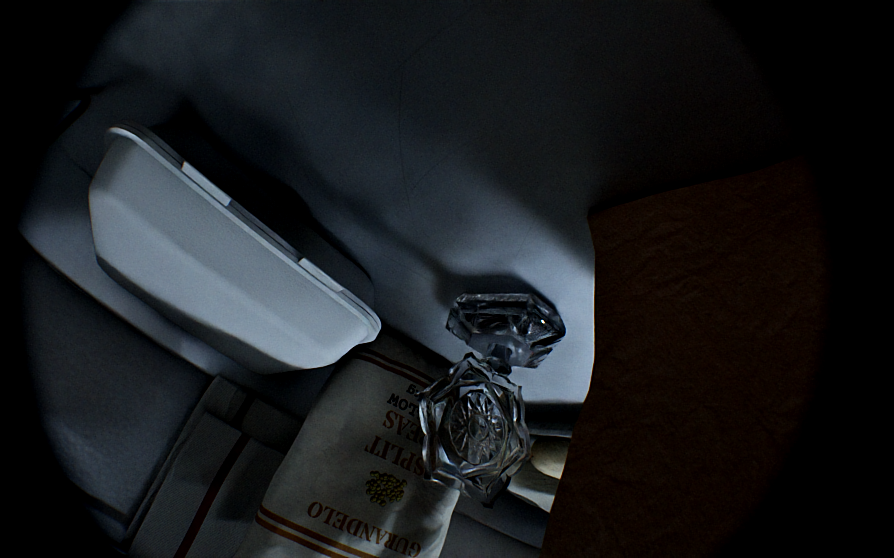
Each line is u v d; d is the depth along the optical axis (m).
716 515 0.074
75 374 0.325
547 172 0.176
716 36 0.107
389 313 0.345
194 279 0.230
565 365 0.309
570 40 0.128
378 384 0.338
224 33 0.171
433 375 0.363
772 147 0.126
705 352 0.107
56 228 0.315
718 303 0.116
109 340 0.355
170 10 0.168
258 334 0.270
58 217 0.318
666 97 0.131
